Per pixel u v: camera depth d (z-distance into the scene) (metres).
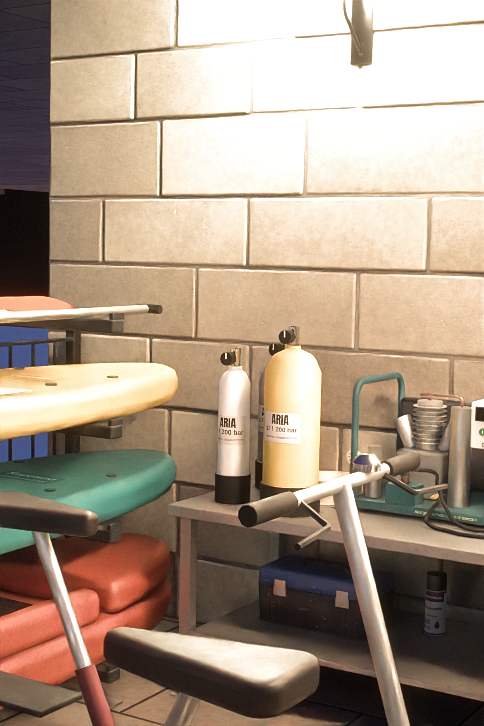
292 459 3.546
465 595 3.927
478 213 3.818
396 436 4.028
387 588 3.777
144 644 1.403
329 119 4.082
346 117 4.047
